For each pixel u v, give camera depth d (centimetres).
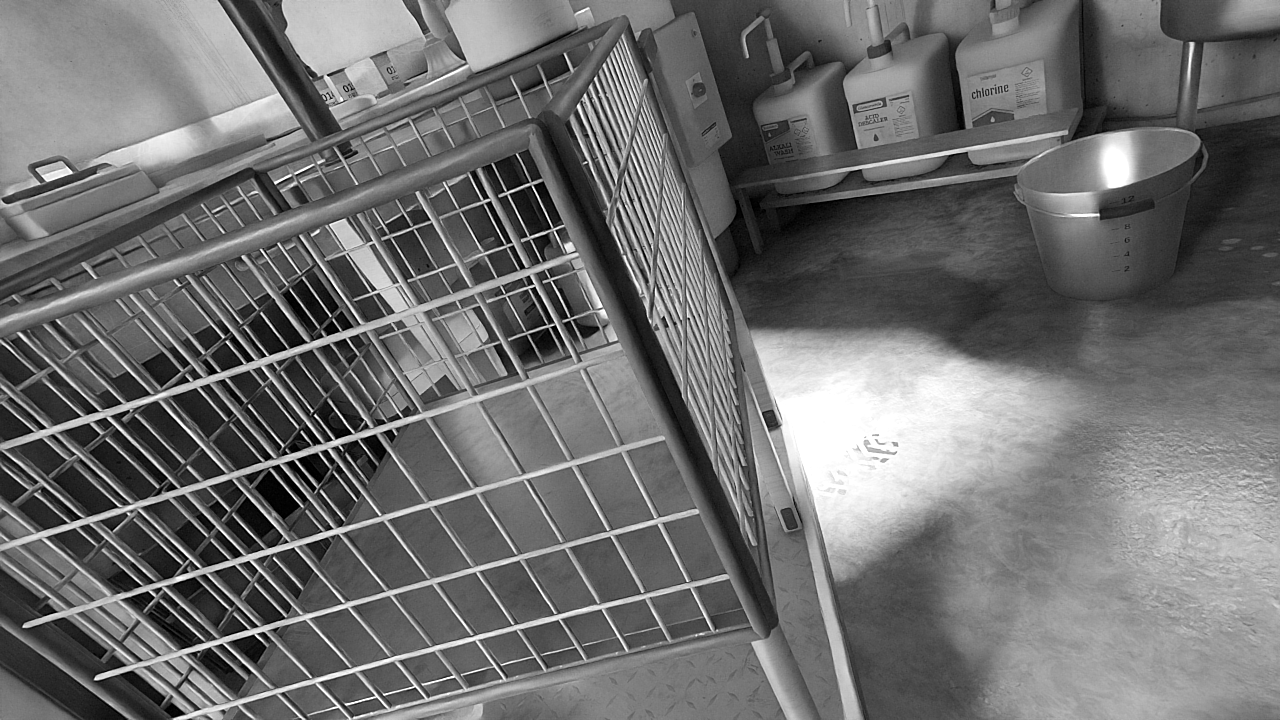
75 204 103.9
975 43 182.3
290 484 150.8
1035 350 144.1
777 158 228.7
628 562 48.5
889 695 96.4
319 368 170.9
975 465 124.2
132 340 95.2
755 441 97.2
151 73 145.9
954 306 167.5
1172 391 123.4
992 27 179.8
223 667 118.0
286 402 165.4
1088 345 140.0
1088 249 143.5
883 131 205.0
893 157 190.5
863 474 131.9
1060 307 153.0
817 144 219.3
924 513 119.4
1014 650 95.7
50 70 135.2
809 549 102.0
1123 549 102.5
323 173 88.5
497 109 83.6
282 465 44.8
